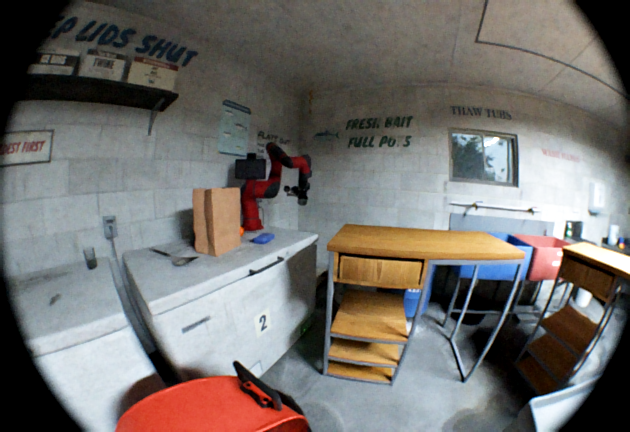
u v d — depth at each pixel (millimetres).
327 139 2345
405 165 1960
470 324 1259
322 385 895
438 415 525
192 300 577
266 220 2067
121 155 728
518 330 934
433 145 1793
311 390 851
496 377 608
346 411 686
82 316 205
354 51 1372
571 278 403
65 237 401
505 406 350
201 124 1241
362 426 570
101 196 633
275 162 1663
